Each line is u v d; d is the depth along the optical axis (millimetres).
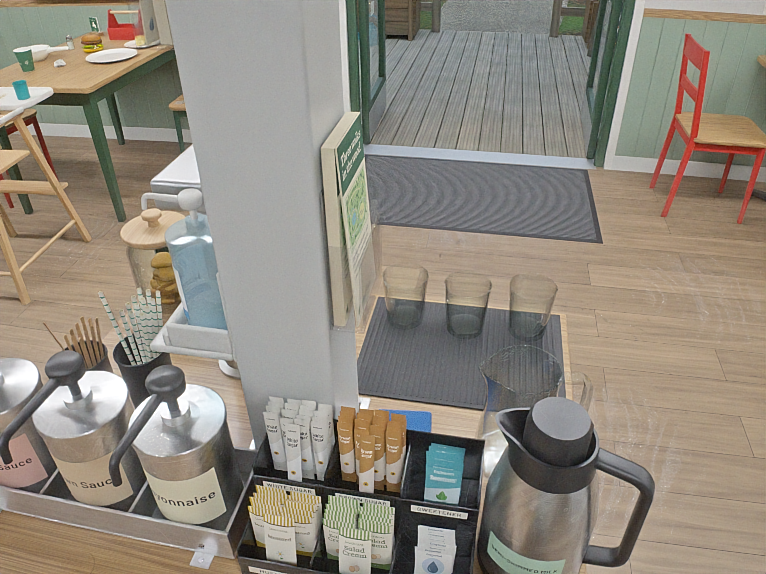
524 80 5181
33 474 735
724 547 1637
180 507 676
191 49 510
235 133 549
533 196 3382
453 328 1040
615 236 3025
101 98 2926
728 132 2969
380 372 952
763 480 1815
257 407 764
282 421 678
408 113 4524
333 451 693
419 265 2832
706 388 2146
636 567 1600
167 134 4127
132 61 3107
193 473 648
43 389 620
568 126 4276
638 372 2222
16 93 2620
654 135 3505
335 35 577
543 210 3245
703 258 2849
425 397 908
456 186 3494
